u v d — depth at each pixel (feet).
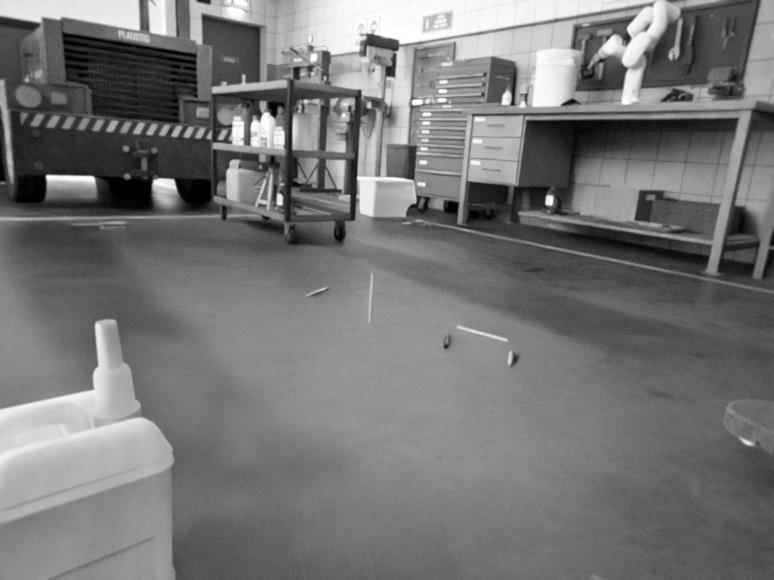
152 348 4.889
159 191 18.279
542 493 3.147
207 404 3.928
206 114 13.361
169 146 12.950
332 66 22.794
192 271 7.768
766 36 11.149
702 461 3.621
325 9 22.809
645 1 12.877
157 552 2.184
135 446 2.048
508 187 16.352
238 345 5.089
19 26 13.746
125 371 2.140
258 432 3.595
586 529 2.870
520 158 13.223
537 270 9.440
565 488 3.211
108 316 5.657
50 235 9.651
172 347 4.941
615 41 12.318
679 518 3.019
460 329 5.979
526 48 15.456
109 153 12.252
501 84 15.381
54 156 11.668
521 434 3.797
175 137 12.986
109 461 1.992
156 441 2.099
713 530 2.943
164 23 23.237
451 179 15.826
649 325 6.607
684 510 3.093
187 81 13.129
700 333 6.427
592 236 14.260
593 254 11.467
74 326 5.312
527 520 2.906
